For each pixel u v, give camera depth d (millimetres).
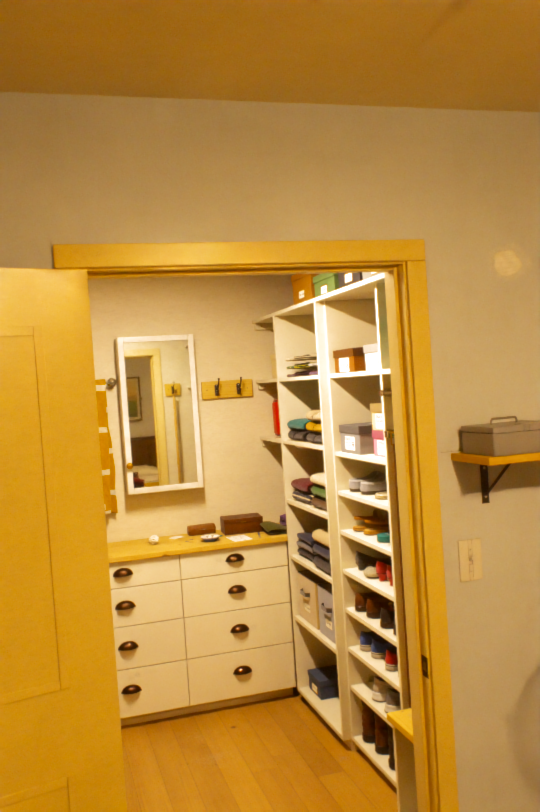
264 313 4629
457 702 2175
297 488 4081
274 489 4657
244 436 4602
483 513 2192
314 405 4257
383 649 3424
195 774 3525
